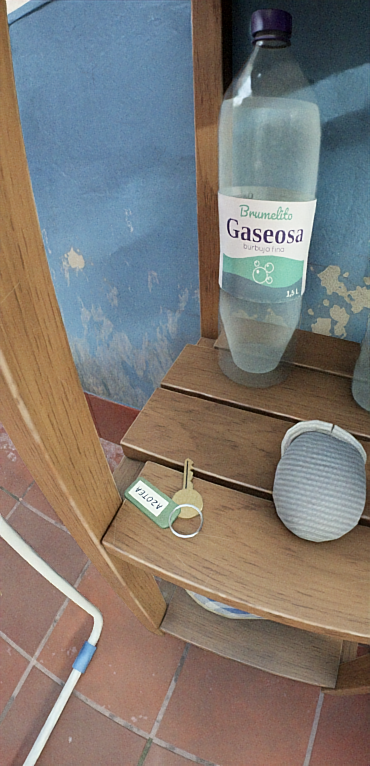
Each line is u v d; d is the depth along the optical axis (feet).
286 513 0.615
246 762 1.004
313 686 1.262
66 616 1.570
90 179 1.328
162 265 1.476
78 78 1.035
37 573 1.756
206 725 1.155
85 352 2.079
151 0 0.768
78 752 1.009
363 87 0.754
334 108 0.835
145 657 1.426
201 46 0.749
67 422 0.520
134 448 0.905
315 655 1.207
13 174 0.306
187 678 1.344
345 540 0.664
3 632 1.437
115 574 0.820
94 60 0.970
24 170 0.319
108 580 0.937
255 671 1.358
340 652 1.200
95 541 0.678
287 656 1.220
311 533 0.593
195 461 0.862
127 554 0.665
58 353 0.468
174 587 1.568
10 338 0.370
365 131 0.839
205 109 0.879
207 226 1.137
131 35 0.873
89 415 0.580
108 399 2.285
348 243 1.096
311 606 0.561
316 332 1.372
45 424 0.466
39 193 1.467
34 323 0.407
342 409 0.990
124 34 0.876
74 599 1.280
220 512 0.744
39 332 0.420
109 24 0.859
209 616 1.396
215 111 0.873
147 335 1.775
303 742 1.050
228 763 1.005
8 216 0.320
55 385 0.475
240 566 0.640
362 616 0.529
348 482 0.587
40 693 1.213
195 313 1.568
